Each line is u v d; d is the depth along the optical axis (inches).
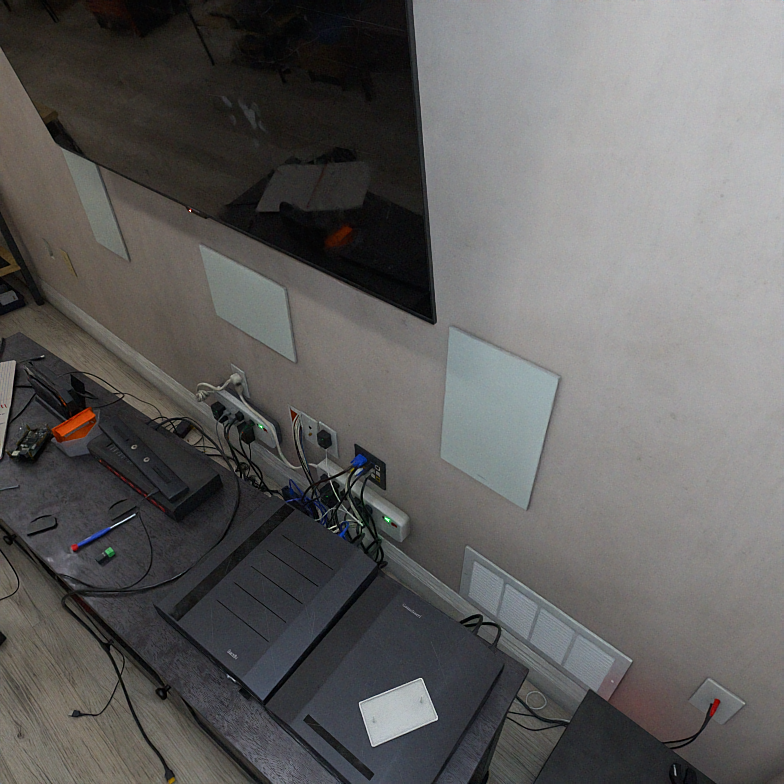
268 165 40.01
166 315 81.12
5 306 117.30
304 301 55.00
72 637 66.55
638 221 29.65
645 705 51.15
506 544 52.96
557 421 40.71
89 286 98.43
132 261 79.36
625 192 29.34
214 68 37.05
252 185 43.17
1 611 68.99
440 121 34.58
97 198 75.51
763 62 23.04
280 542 46.63
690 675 45.01
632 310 32.43
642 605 44.61
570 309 35.18
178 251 67.98
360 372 54.74
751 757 45.10
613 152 28.73
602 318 34.00
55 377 60.15
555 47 28.05
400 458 57.89
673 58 25.01
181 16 35.90
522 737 58.53
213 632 40.95
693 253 28.62
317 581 43.97
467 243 37.97
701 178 26.67
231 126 40.00
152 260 74.53
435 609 41.86
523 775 56.00
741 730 44.28
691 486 35.84
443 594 66.11
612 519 42.01
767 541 34.18
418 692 37.41
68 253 96.92
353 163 33.84
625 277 31.70
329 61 29.97
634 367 34.23
